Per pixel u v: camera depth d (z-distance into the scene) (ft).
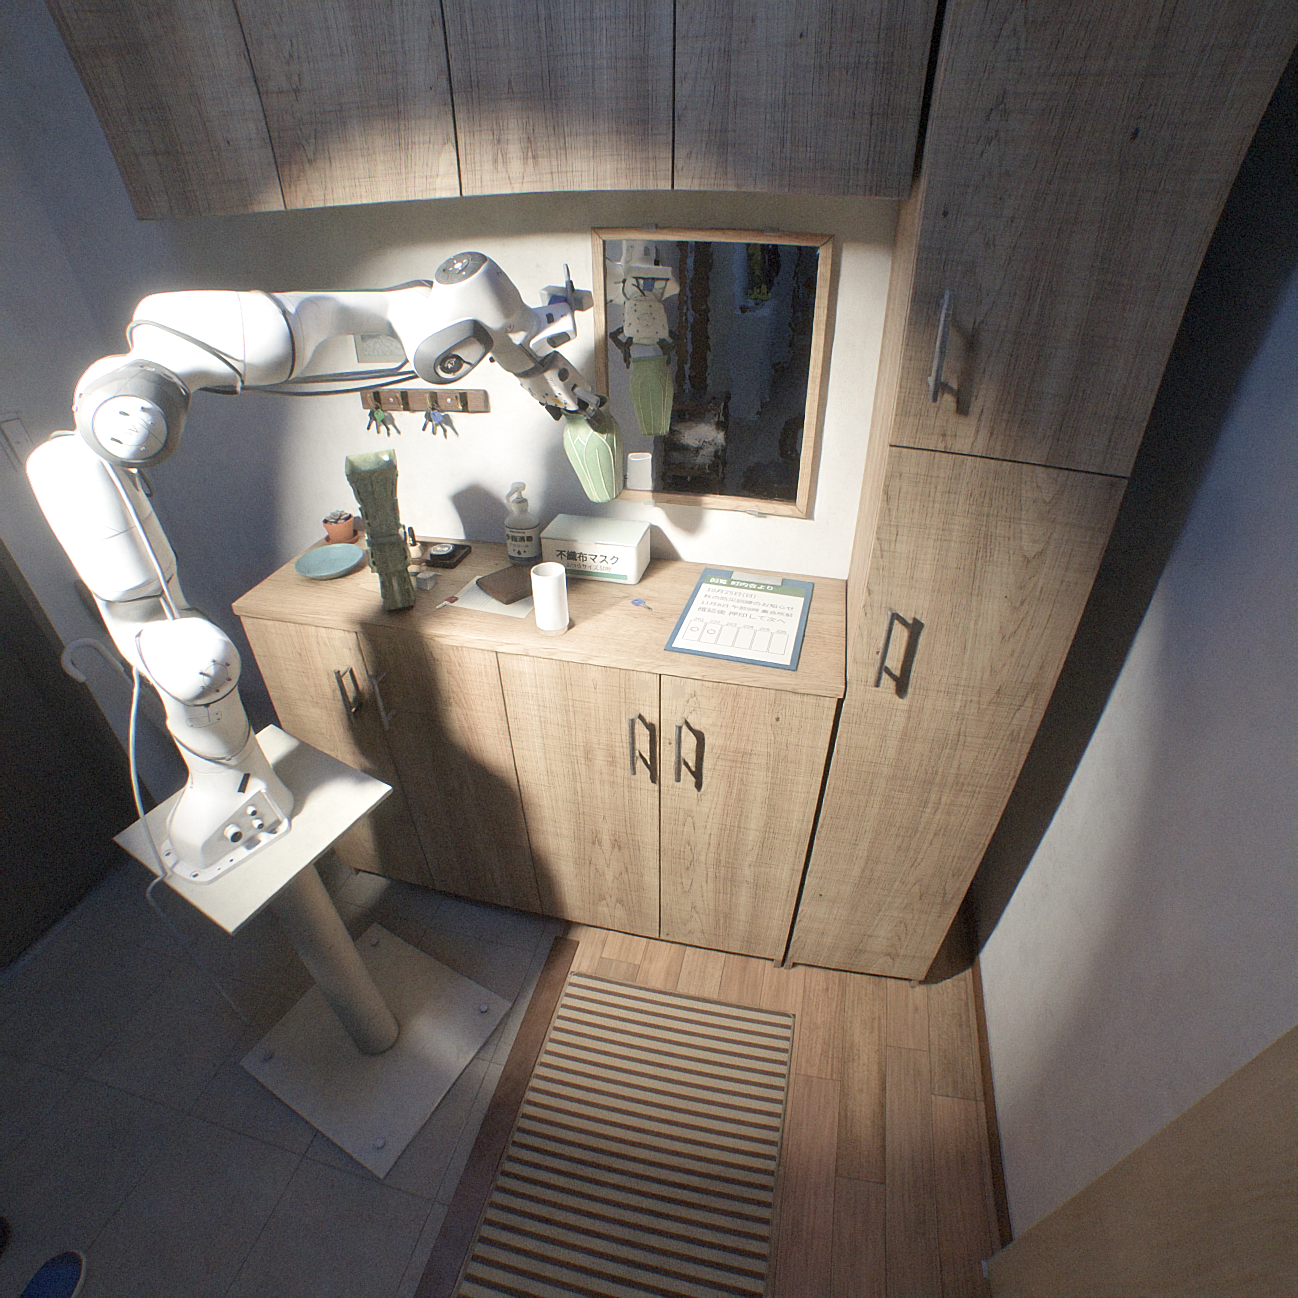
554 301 3.208
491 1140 4.339
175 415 2.184
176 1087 4.491
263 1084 4.520
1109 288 2.422
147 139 3.010
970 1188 4.089
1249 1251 1.970
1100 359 2.575
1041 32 2.047
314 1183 4.051
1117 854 3.452
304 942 3.882
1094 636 4.164
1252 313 2.719
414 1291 3.618
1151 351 2.508
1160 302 2.403
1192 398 3.162
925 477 3.038
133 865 6.137
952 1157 4.255
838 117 2.459
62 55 3.831
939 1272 3.718
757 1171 4.208
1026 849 4.830
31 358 4.460
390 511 3.979
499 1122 4.446
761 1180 4.160
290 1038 4.822
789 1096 4.656
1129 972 3.101
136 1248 3.749
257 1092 4.505
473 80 2.624
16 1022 4.828
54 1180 4.018
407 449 4.955
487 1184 4.101
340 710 4.802
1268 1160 1.938
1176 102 2.071
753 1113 4.540
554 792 4.767
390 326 2.959
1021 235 2.397
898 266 3.172
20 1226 3.842
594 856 5.081
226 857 3.155
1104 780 3.756
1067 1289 2.878
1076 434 2.767
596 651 3.997
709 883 4.977
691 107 2.542
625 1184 4.135
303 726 5.013
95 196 4.277
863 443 4.259
